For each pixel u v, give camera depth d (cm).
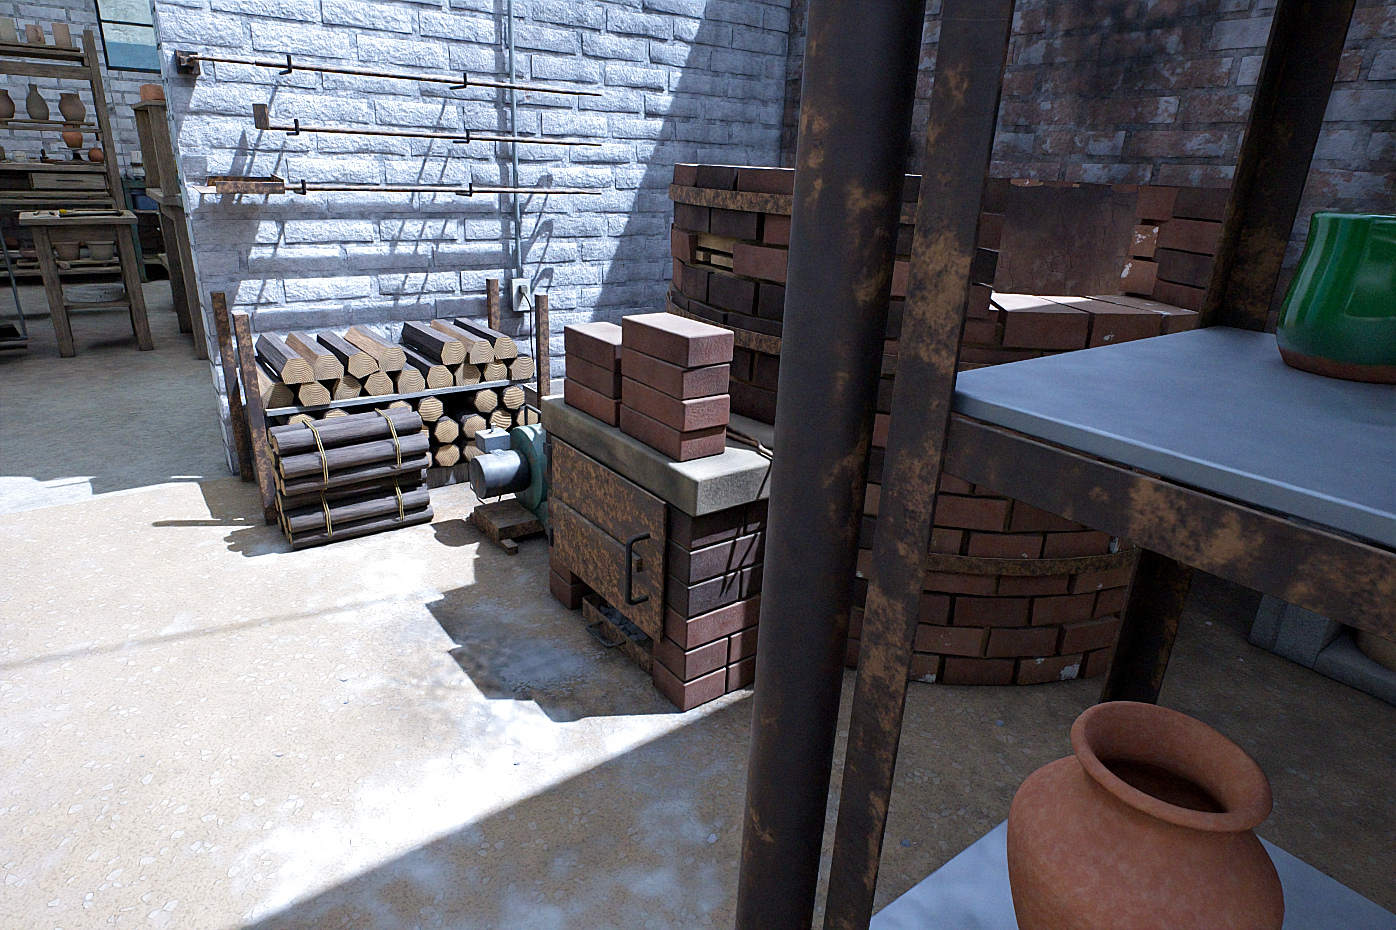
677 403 150.0
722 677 169.1
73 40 611.9
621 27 305.5
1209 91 228.5
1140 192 169.7
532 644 186.6
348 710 161.9
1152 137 242.3
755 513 159.8
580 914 120.4
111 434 306.7
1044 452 36.5
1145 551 68.5
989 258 146.8
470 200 291.7
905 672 45.2
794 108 355.9
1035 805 50.3
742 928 62.4
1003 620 172.6
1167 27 233.6
